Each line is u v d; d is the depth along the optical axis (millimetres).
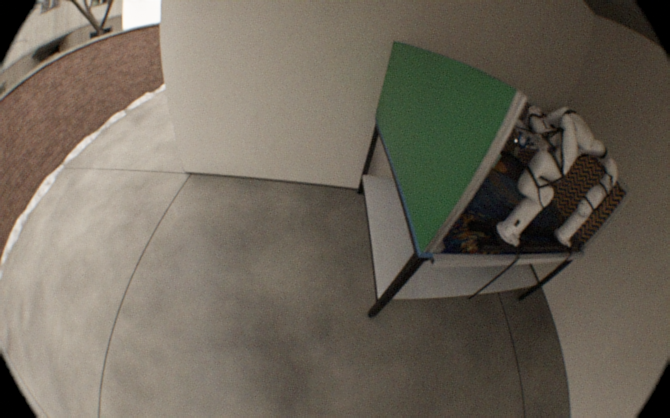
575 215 780
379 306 1176
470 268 1416
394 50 1196
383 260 1380
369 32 1204
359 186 2096
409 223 924
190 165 1979
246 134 1779
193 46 1166
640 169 513
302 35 1220
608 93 713
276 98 1563
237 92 1500
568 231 826
